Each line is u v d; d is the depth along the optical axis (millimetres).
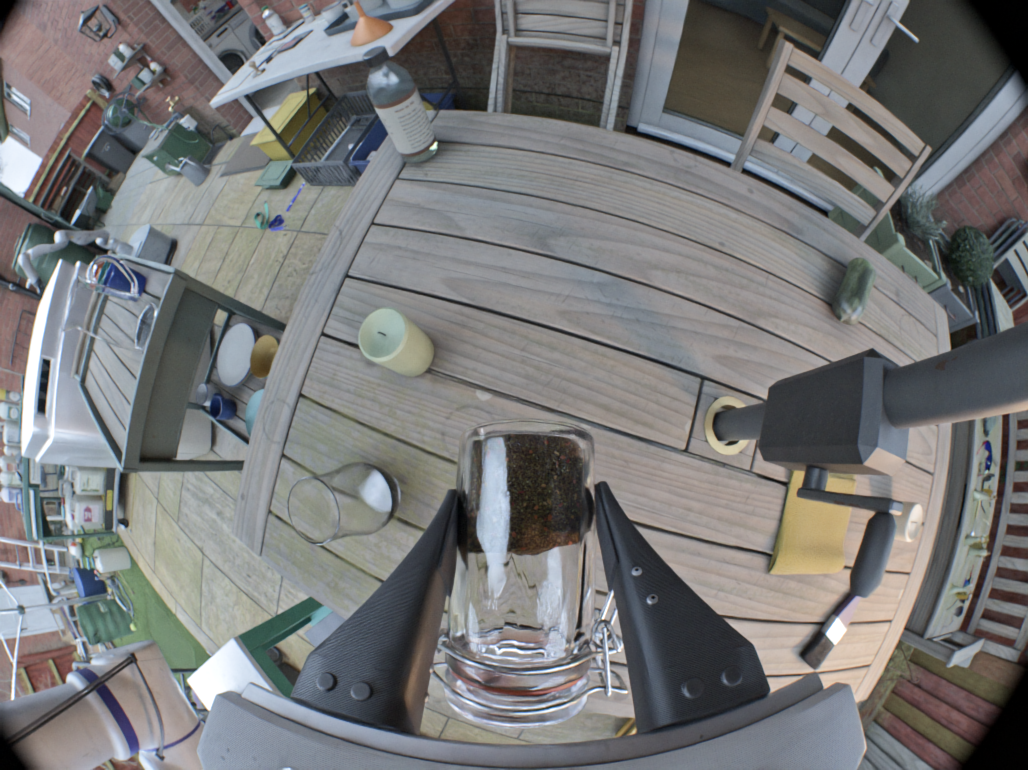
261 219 1547
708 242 396
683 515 343
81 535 941
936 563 399
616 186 432
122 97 1038
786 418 205
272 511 438
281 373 460
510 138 476
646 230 412
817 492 161
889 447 106
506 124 484
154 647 261
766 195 393
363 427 423
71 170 1905
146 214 2064
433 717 949
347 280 469
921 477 255
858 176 395
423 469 401
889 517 91
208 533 1253
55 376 510
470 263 441
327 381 443
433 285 443
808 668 246
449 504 103
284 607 1127
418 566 80
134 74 885
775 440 213
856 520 284
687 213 408
